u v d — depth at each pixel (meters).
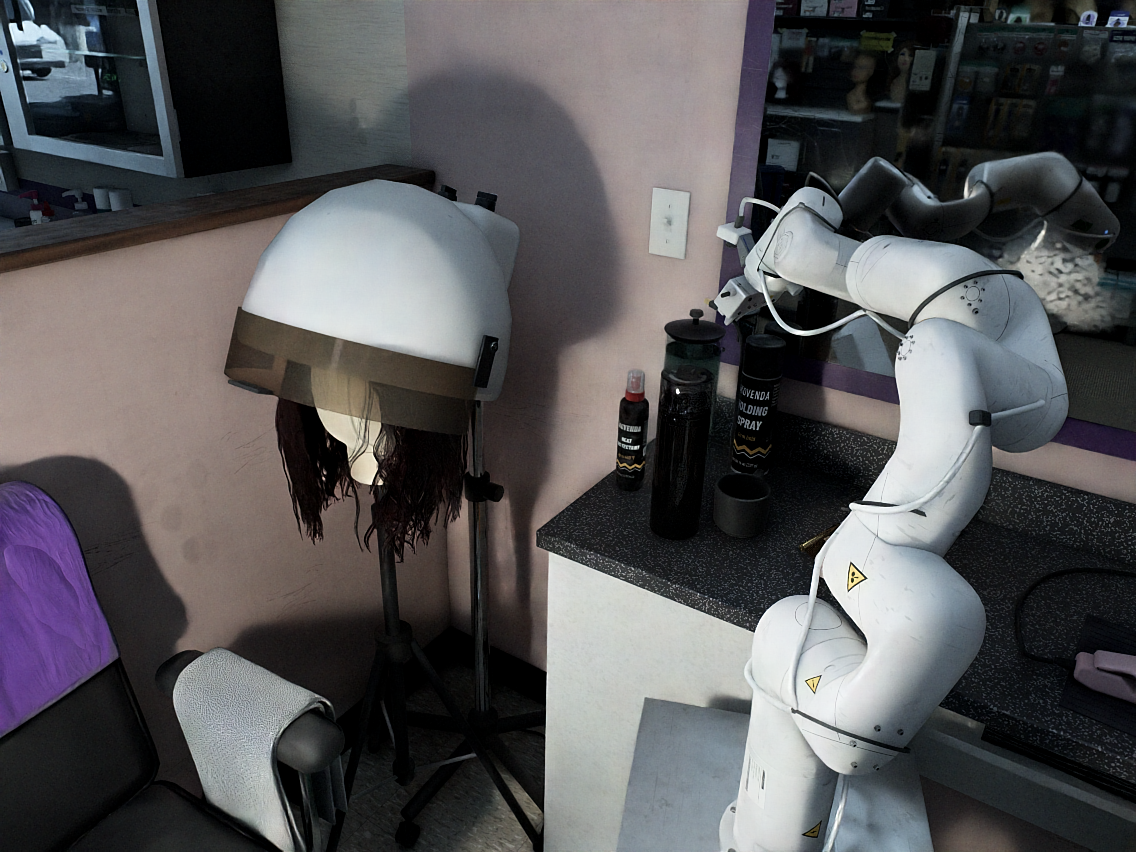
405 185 1.223
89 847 1.164
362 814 1.811
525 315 1.721
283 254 1.153
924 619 0.684
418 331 1.130
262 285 1.166
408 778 1.656
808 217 1.083
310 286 1.118
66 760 1.140
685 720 1.104
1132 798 1.110
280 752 1.099
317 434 1.385
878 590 0.720
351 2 1.684
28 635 1.058
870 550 0.749
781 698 0.794
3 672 1.030
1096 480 1.250
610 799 1.444
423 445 1.268
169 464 1.383
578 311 1.647
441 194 1.399
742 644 1.173
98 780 1.181
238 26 1.736
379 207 1.163
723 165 1.389
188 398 1.382
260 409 1.511
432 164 1.715
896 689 0.700
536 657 2.074
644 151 1.456
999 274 0.830
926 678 0.700
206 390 1.407
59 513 1.092
